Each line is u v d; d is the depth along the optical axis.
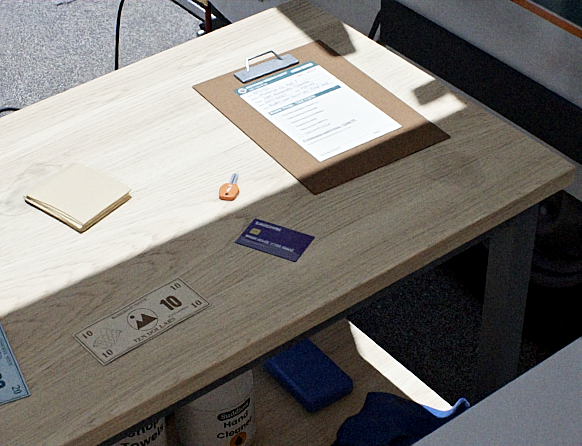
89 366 1.467
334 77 1.922
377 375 2.254
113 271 1.595
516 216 1.774
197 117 1.854
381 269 1.589
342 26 2.046
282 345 1.601
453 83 2.374
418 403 2.196
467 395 2.593
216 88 1.907
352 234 1.642
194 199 1.705
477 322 2.759
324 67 1.946
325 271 1.588
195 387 1.469
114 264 1.606
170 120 1.850
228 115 1.851
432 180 1.727
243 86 1.908
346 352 2.300
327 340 2.325
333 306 1.557
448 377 2.634
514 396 1.338
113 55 3.637
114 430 1.418
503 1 2.184
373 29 2.653
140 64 1.970
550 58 2.149
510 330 1.918
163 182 1.735
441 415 2.166
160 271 1.594
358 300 1.583
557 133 2.197
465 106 1.863
